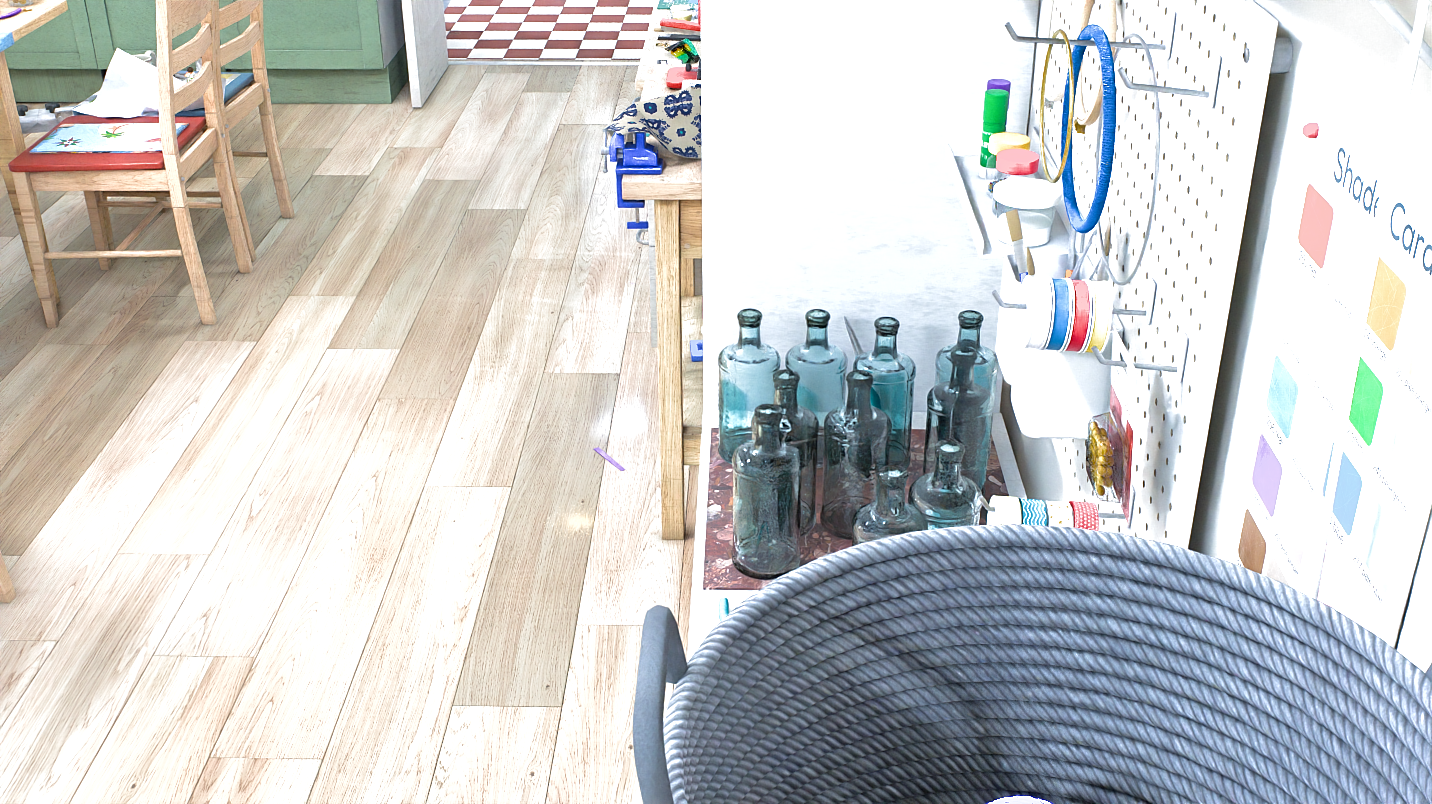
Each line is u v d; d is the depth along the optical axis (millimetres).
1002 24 1750
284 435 3478
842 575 694
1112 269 1353
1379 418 832
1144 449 1239
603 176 5031
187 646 2776
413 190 4919
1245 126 991
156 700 2640
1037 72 1715
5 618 2853
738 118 1810
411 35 5568
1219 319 1045
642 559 3026
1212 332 1059
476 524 3142
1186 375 1121
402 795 2429
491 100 5801
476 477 3310
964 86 1786
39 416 3562
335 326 4000
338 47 5608
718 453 1877
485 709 2618
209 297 3989
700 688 623
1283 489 981
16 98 5786
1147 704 732
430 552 3050
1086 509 1277
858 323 1934
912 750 755
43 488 3272
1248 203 1063
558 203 4809
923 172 1837
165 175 3816
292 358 3832
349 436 3473
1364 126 862
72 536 3104
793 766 716
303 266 4360
